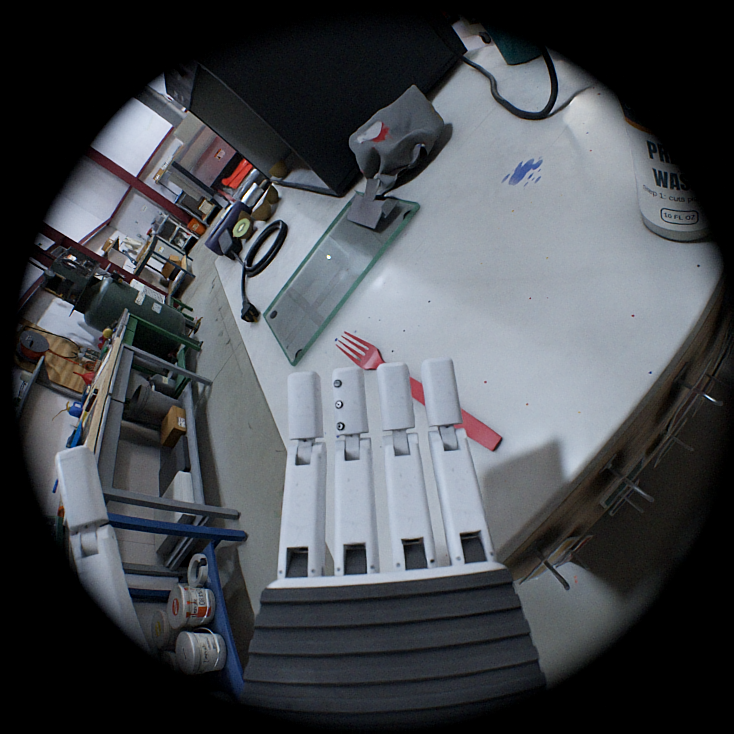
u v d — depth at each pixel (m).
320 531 0.111
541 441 0.209
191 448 2.228
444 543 0.221
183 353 3.345
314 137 0.499
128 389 3.031
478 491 0.114
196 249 6.893
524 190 0.307
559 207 0.272
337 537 0.108
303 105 0.465
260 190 0.930
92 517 0.093
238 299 0.708
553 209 0.276
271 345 0.511
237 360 2.804
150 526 1.364
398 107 0.419
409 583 0.085
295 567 0.104
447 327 0.299
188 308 4.533
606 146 0.262
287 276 0.584
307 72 0.440
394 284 0.376
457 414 0.130
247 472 2.006
